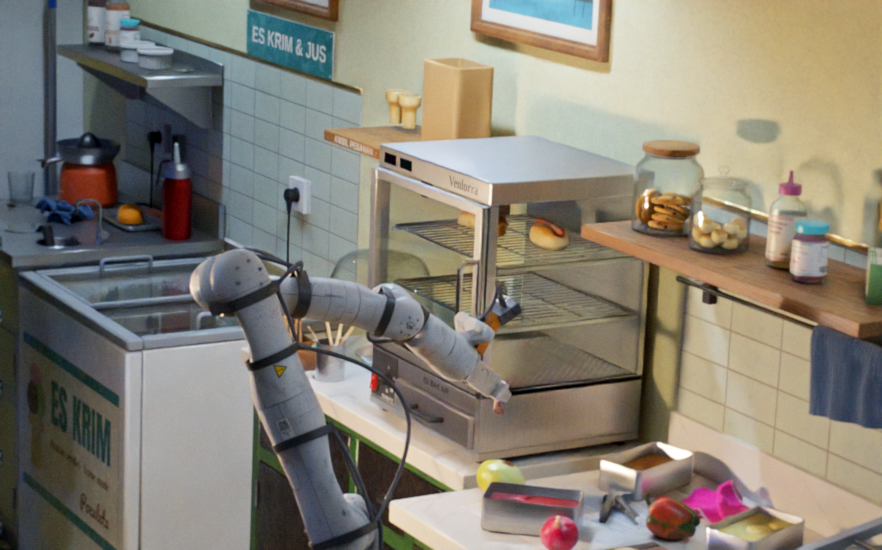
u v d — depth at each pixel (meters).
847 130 3.806
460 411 4.236
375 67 5.263
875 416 3.693
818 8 3.847
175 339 5.221
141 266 5.915
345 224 5.458
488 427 4.195
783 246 3.740
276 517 4.966
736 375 4.127
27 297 5.733
